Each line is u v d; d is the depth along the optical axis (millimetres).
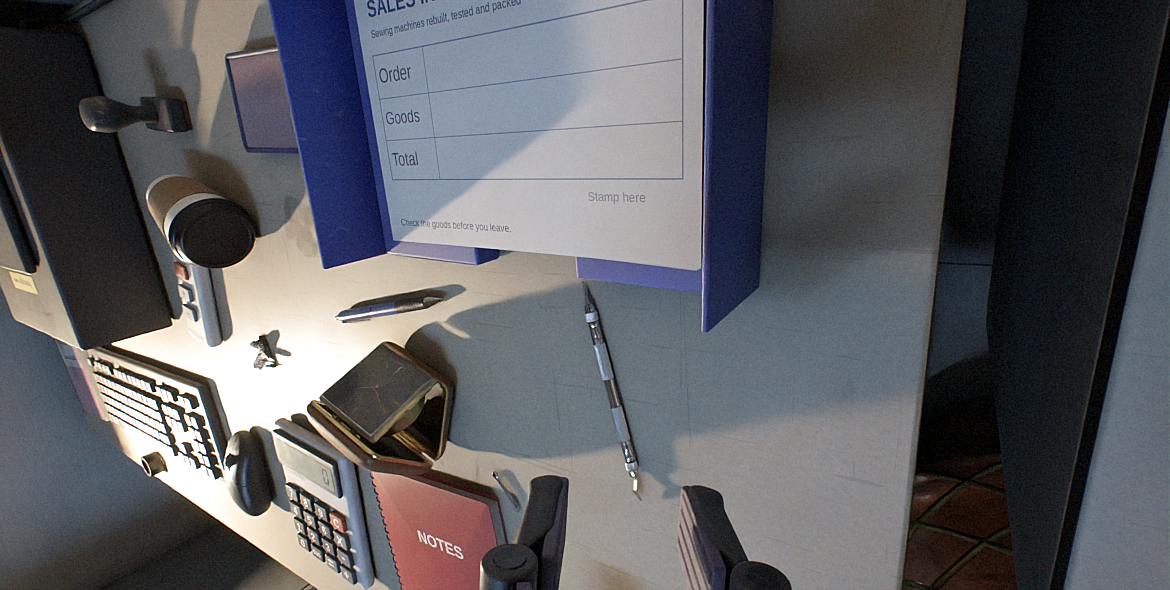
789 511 273
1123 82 237
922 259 210
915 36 192
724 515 167
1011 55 729
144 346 785
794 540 277
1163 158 187
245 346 587
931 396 903
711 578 142
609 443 329
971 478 686
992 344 641
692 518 167
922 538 779
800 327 244
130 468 1266
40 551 1149
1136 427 212
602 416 326
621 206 249
